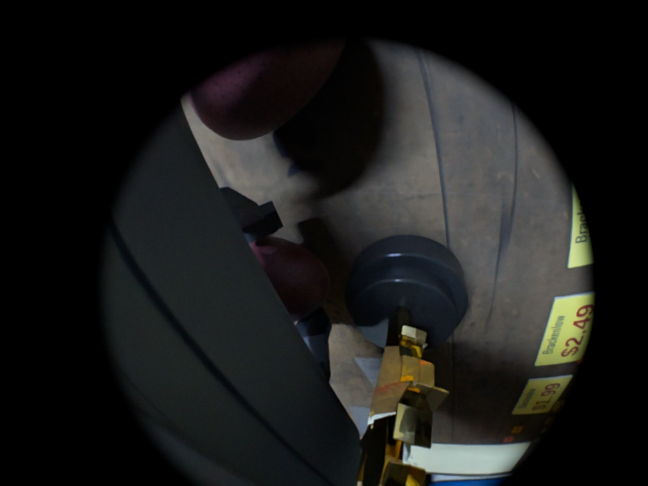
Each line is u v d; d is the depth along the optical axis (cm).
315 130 10.4
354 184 11.7
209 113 6.5
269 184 12.9
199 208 5.6
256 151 11.8
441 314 11.2
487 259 12.3
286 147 11.2
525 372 17.3
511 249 11.5
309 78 6.1
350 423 11.6
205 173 6.0
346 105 9.4
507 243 11.4
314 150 11.1
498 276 12.7
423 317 11.7
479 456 32.4
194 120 11.2
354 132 10.1
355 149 10.6
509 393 19.7
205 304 5.2
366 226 13.0
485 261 12.4
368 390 25.7
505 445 27.7
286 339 8.1
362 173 11.2
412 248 11.3
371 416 10.1
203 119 7.0
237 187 13.5
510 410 21.6
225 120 6.8
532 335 14.7
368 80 8.6
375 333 13.5
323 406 9.4
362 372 23.4
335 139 10.5
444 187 10.6
